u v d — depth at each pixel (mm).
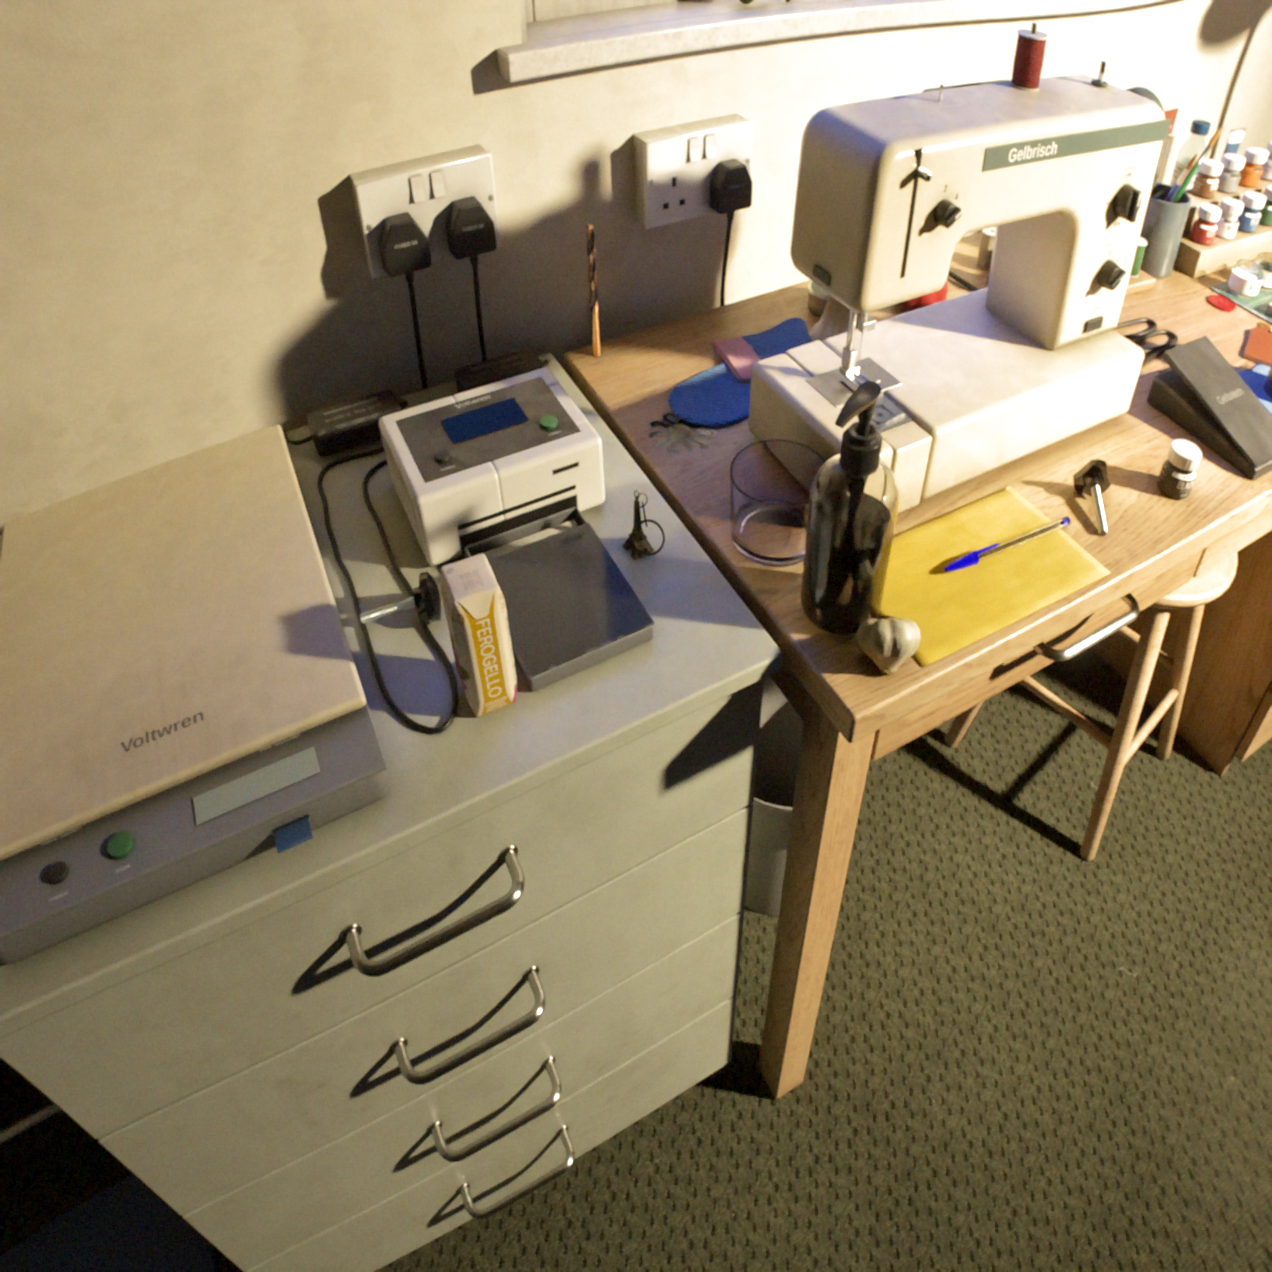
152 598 691
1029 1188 1109
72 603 689
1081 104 738
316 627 666
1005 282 893
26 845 539
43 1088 572
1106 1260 1044
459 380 947
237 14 738
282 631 664
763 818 1222
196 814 567
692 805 783
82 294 794
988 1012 1276
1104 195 780
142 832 558
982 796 1531
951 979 1312
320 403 979
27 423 826
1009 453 850
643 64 952
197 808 570
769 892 1341
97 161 743
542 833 696
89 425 861
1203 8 1314
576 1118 1019
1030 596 744
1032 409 830
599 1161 1153
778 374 845
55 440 850
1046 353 869
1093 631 820
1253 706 1439
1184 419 914
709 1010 1045
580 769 677
